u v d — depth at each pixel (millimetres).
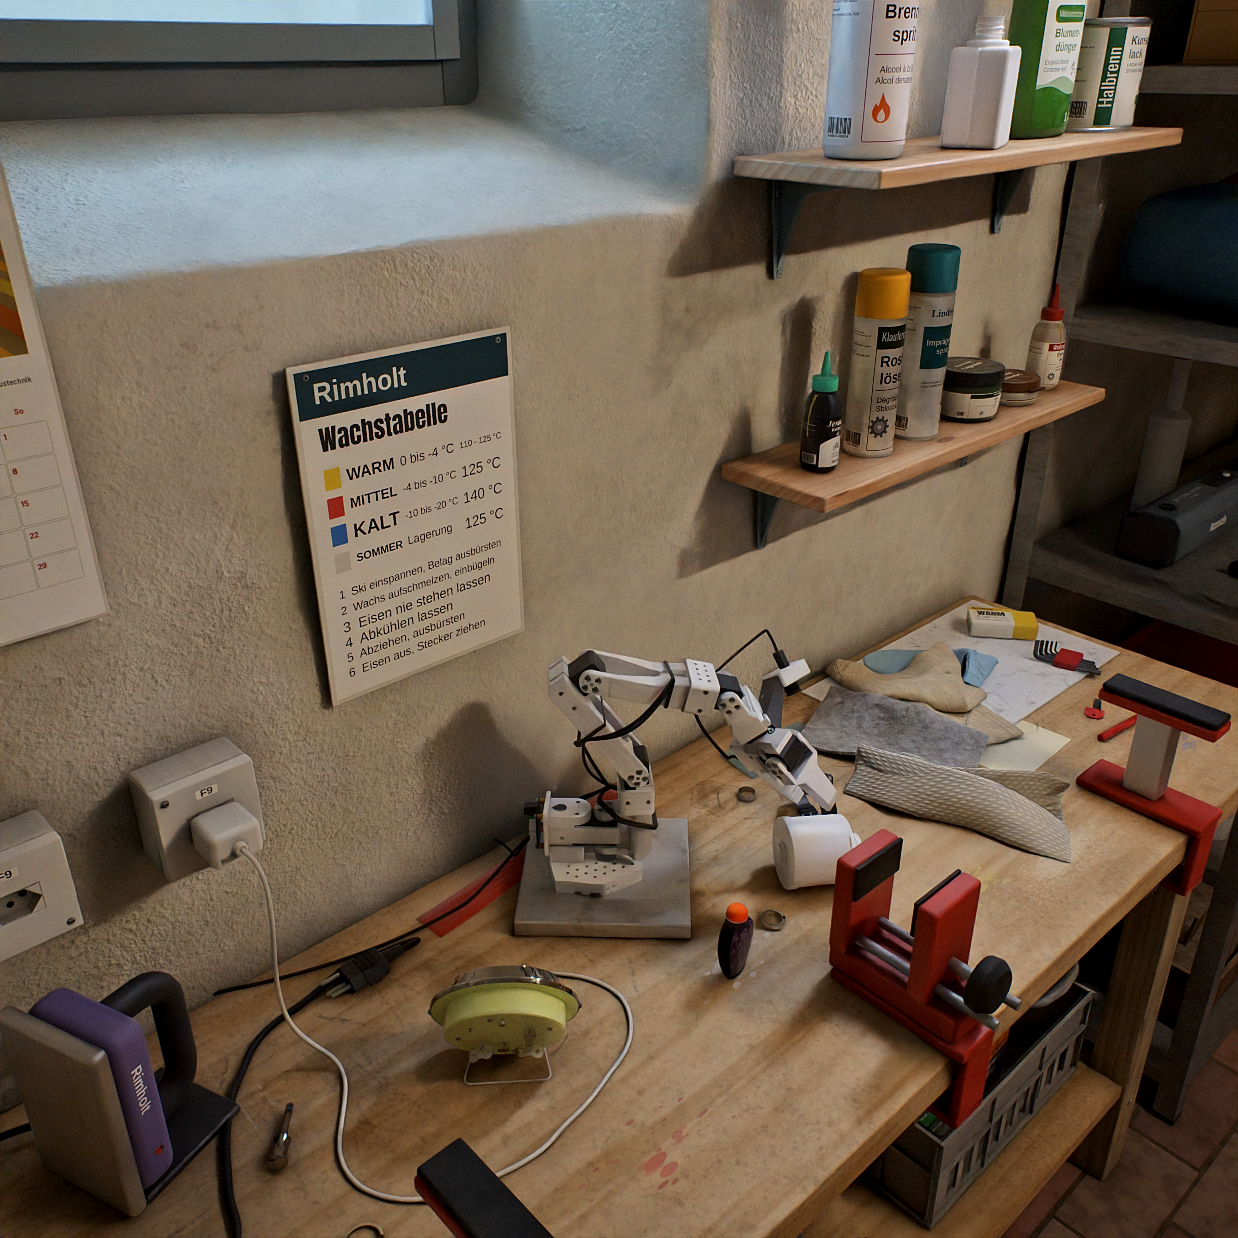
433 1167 752
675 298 1179
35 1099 856
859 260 1372
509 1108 956
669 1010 1050
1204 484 1924
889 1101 961
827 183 1085
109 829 943
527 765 1260
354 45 1145
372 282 948
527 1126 940
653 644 1340
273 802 1046
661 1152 917
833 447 1261
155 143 1015
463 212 1035
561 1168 906
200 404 876
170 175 971
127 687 919
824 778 1145
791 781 1125
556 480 1151
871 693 1477
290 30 1099
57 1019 836
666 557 1302
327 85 1164
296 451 934
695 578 1350
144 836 948
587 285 1095
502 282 1027
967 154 1155
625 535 1247
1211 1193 1883
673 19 1117
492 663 1179
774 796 1343
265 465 931
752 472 1277
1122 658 1638
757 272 1251
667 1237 855
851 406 1308
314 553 975
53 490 815
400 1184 894
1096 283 1783
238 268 867
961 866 1230
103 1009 843
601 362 1141
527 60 1232
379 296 956
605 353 1141
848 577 1584
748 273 1242
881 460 1311
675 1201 880
